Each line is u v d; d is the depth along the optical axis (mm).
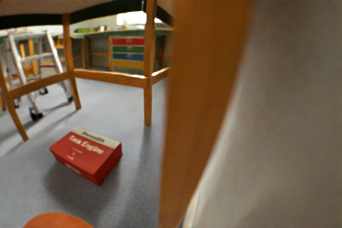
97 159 494
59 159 502
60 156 464
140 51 2097
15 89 471
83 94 1335
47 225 210
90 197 420
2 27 281
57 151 479
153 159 660
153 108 1181
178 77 76
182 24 62
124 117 996
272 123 91
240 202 103
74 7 559
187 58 70
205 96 76
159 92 1574
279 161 69
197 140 93
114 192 465
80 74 877
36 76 1012
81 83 1696
